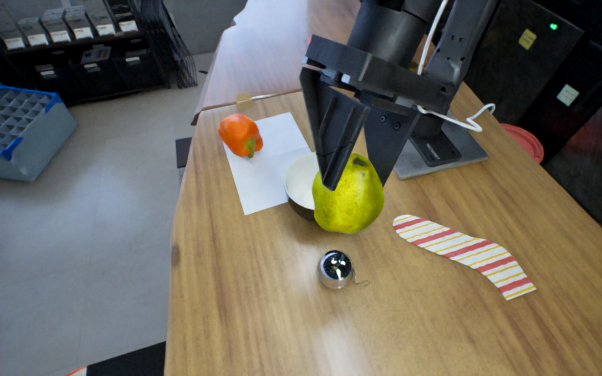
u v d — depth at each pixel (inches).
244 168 23.85
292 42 35.32
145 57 81.87
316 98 10.42
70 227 63.26
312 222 20.93
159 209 65.81
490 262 18.99
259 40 35.66
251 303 17.70
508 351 16.10
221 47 34.80
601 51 50.44
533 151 62.61
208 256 19.48
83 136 79.65
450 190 22.46
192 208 21.67
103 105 87.30
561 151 60.98
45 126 71.80
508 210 21.38
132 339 50.40
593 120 54.14
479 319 17.07
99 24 75.28
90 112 85.48
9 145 63.64
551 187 22.55
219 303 17.71
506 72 68.60
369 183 9.76
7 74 75.35
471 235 20.23
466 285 18.23
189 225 20.84
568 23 54.18
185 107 86.38
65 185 69.92
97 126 81.94
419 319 17.10
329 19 38.70
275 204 21.82
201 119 27.37
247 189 22.63
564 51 55.95
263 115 27.61
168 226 63.27
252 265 19.10
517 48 64.65
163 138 78.93
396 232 20.42
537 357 15.92
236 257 19.43
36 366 48.10
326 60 8.96
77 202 67.05
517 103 67.84
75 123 81.05
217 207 21.71
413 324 16.95
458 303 17.60
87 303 53.95
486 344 16.31
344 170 9.95
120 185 69.81
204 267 19.03
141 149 76.63
